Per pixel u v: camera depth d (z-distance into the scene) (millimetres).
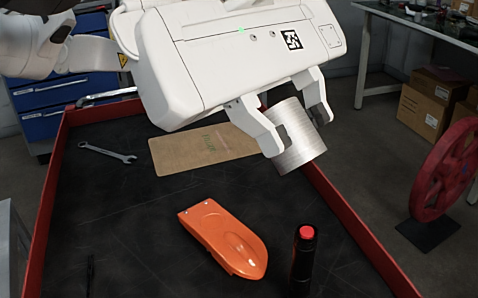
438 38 1595
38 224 463
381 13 1856
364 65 2321
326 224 492
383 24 2922
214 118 777
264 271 409
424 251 1386
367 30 2179
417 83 2119
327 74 3032
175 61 198
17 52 392
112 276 429
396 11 1868
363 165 1949
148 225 508
